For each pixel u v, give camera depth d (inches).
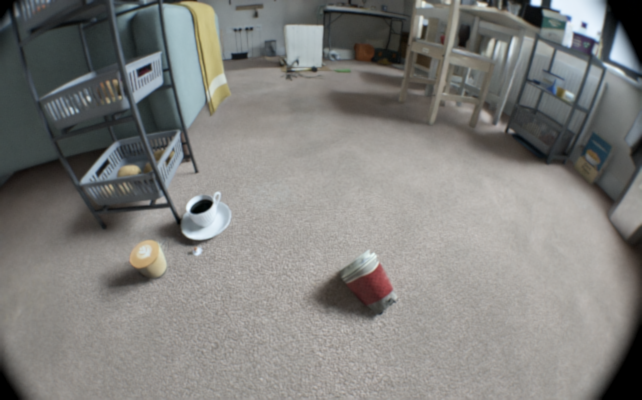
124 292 17.50
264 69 89.71
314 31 80.88
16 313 11.92
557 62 38.07
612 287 14.57
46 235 21.10
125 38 19.40
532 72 48.08
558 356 11.49
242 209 26.78
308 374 14.01
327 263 21.53
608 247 19.67
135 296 17.41
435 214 26.52
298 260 21.74
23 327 11.24
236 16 106.67
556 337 12.95
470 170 34.43
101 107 14.81
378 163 34.72
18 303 12.86
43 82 18.03
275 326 16.82
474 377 12.50
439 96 43.35
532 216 26.00
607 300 13.59
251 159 34.97
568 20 25.70
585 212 26.35
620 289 13.84
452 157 37.35
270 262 21.48
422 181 31.57
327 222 25.50
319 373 14.07
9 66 13.77
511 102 62.05
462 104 65.08
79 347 12.34
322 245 23.13
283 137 40.52
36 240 20.11
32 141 22.38
